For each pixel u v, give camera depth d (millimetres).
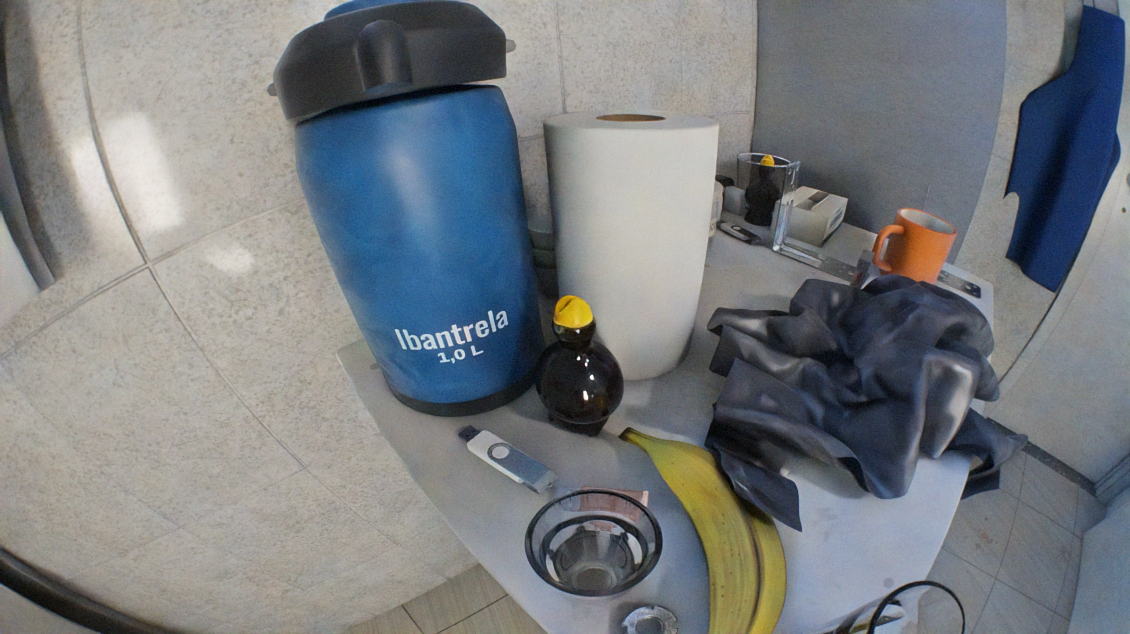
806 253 458
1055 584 342
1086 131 325
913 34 326
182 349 255
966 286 388
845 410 236
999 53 240
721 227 529
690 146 198
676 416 276
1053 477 634
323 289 328
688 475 203
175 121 179
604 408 239
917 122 405
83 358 186
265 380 323
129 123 153
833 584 155
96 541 206
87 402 195
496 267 227
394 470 490
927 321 226
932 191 440
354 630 620
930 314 224
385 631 630
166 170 192
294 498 399
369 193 172
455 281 214
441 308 221
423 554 637
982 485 183
